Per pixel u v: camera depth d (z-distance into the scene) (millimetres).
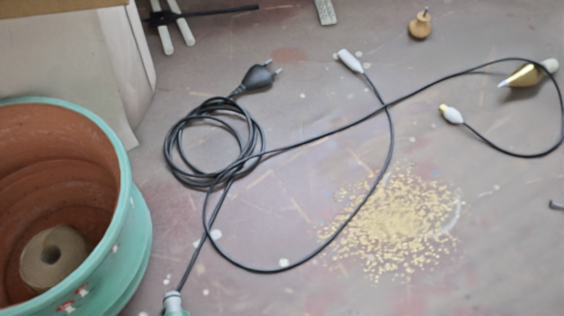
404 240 505
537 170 553
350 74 617
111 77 470
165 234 501
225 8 640
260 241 500
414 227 513
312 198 527
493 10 683
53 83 424
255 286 477
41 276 412
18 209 482
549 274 491
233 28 651
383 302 472
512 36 659
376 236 506
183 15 638
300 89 602
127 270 403
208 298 469
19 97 400
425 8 620
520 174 550
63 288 322
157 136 561
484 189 538
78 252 426
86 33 417
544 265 496
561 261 499
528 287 484
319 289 477
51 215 498
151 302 466
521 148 567
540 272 492
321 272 486
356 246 500
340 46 640
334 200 526
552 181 546
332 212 519
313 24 659
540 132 580
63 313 369
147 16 658
